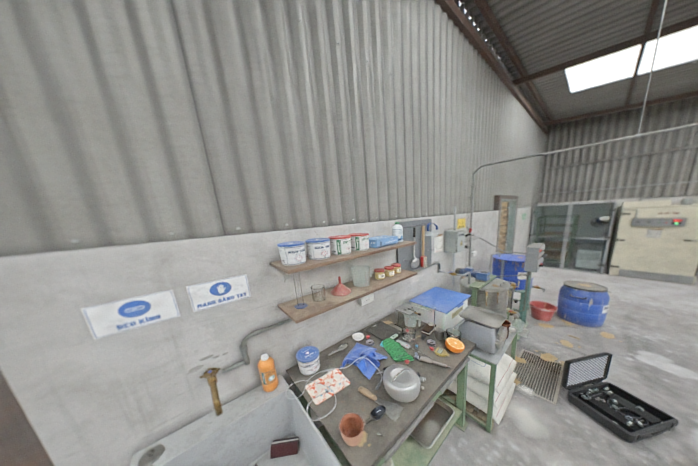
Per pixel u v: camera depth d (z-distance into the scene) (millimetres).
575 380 1513
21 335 563
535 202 5306
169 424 801
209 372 811
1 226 565
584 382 1536
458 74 2085
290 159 1075
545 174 5280
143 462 696
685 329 2228
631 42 2270
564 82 3236
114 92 677
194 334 819
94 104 645
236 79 870
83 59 625
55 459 627
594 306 2288
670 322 2367
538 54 2616
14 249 582
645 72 2992
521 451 1206
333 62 1170
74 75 611
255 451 885
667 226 3376
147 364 738
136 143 713
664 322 2373
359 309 1416
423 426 1240
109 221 700
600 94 3610
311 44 1084
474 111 2428
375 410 836
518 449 1216
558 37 2339
